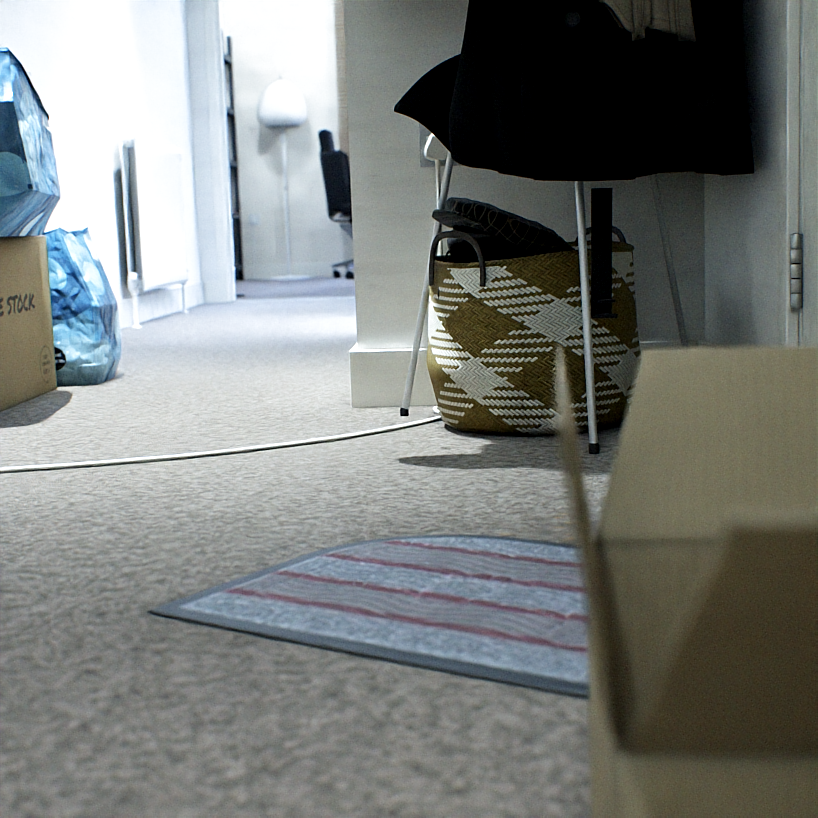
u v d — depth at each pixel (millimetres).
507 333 2090
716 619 408
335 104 9763
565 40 1949
